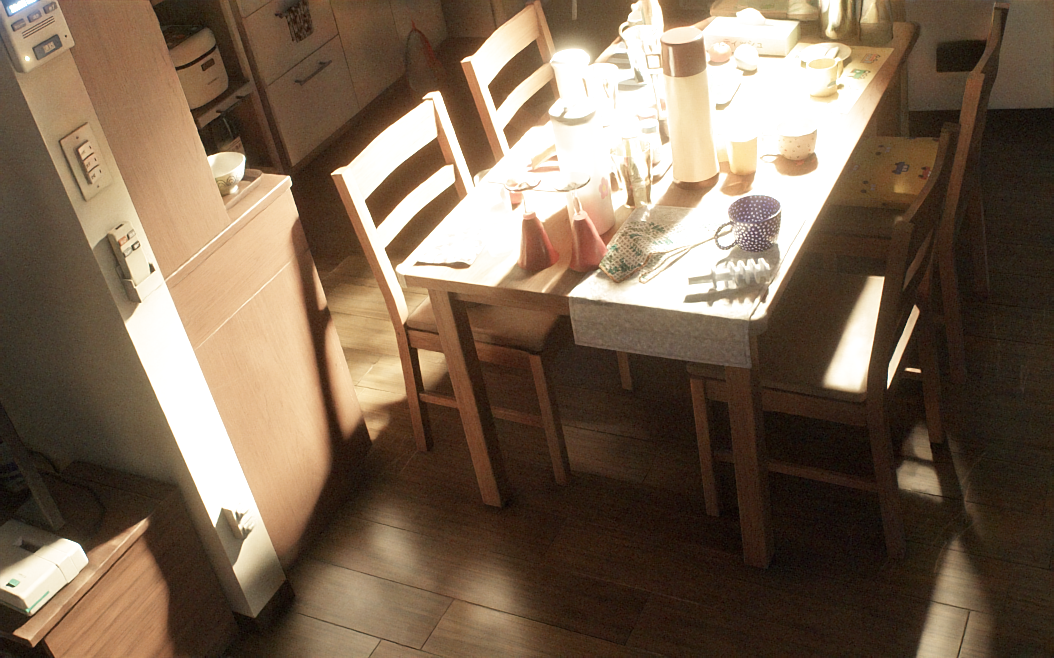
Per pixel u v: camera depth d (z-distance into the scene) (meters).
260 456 2.699
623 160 2.501
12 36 1.909
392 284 2.835
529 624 2.600
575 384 3.261
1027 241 3.441
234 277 2.548
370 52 4.859
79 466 2.589
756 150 2.589
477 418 2.752
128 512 2.433
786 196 2.512
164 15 4.363
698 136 2.529
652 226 2.458
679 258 2.381
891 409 2.961
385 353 3.539
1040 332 3.103
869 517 2.683
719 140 2.647
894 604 2.476
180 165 2.369
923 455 2.813
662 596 2.600
